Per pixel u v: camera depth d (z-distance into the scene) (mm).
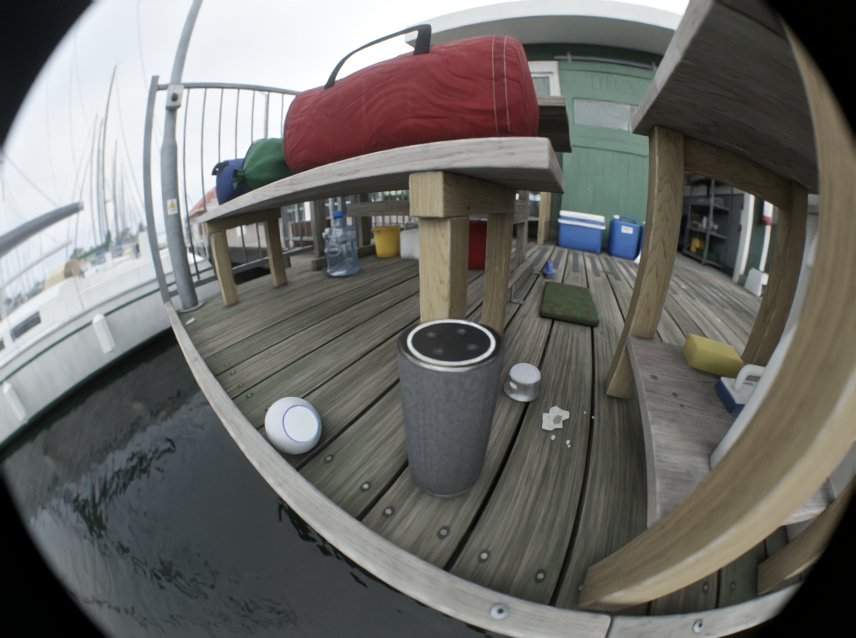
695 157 249
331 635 452
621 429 395
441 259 352
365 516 287
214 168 627
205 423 1496
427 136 359
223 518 866
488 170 274
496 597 140
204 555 606
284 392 521
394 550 193
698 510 78
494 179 383
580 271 1491
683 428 200
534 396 503
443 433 247
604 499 274
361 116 377
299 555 812
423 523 281
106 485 562
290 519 994
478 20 1550
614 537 212
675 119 209
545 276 1354
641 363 334
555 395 513
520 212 1113
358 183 419
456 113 318
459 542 254
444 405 231
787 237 152
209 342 704
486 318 688
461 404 230
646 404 255
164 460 1049
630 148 1855
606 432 397
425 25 301
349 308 965
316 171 376
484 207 425
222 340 721
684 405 233
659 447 189
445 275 358
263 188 478
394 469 367
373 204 1468
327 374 593
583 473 330
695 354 291
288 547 838
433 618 588
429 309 393
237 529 838
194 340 710
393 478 356
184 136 738
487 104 292
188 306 953
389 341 740
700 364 287
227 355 640
